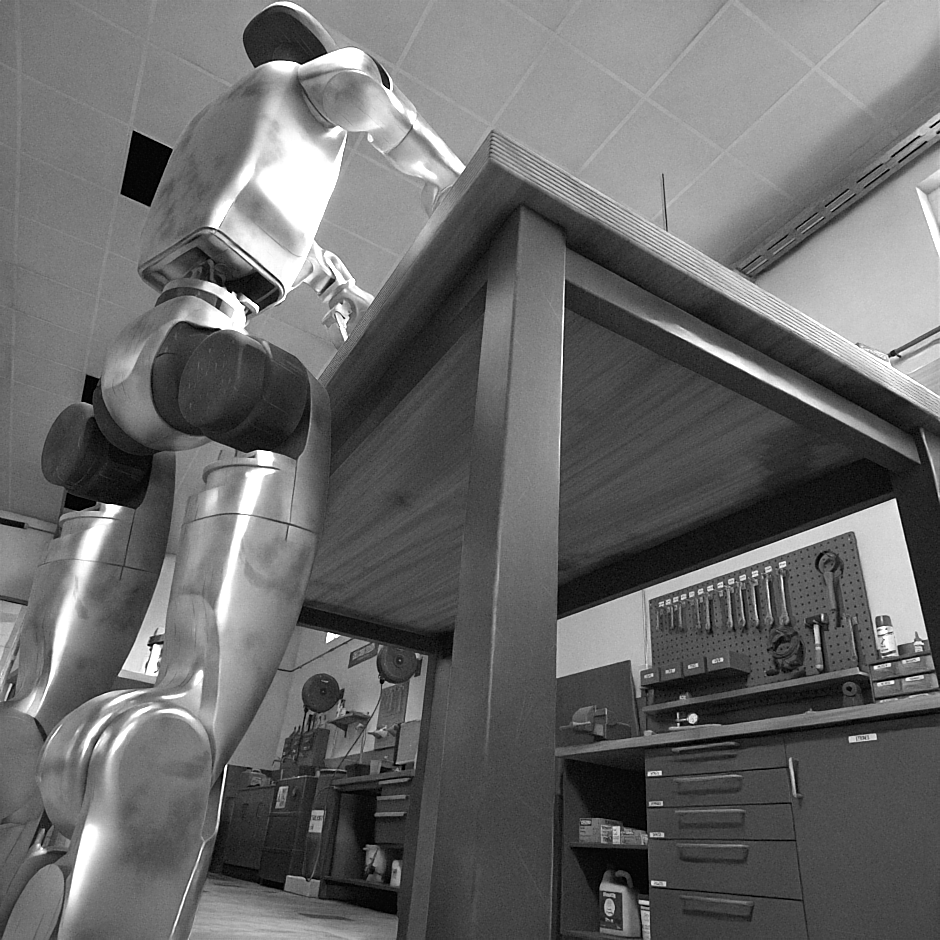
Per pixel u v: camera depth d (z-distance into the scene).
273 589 0.550
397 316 0.754
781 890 2.428
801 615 3.438
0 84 4.081
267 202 0.740
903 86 3.634
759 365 0.726
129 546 0.702
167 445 0.681
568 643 5.019
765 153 4.037
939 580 0.766
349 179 4.444
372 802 6.487
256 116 0.759
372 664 8.077
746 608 3.735
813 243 4.198
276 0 3.537
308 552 0.586
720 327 0.727
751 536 1.031
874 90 3.663
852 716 2.371
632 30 3.518
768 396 0.738
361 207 4.623
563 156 4.171
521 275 0.573
